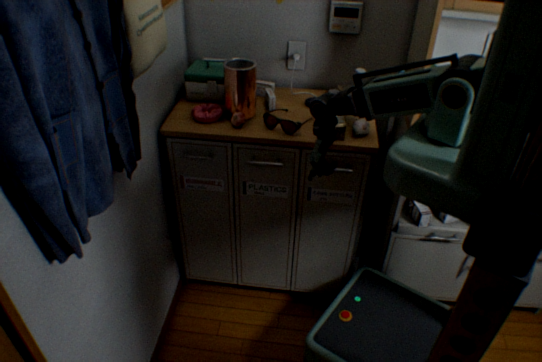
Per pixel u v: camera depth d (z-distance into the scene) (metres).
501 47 0.705
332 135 1.278
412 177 0.933
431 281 1.820
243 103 1.523
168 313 1.828
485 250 0.887
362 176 1.515
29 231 0.843
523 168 0.785
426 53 1.360
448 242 1.675
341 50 1.698
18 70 0.675
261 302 1.961
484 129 0.792
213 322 1.868
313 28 1.660
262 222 1.709
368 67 1.725
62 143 0.858
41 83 0.760
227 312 1.912
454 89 0.908
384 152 1.645
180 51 1.696
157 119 1.521
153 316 1.661
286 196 1.614
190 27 1.720
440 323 1.570
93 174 0.974
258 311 1.920
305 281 1.888
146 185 1.476
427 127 1.035
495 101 0.754
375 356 1.461
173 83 1.654
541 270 1.703
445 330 1.095
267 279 1.912
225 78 1.492
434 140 1.015
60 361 0.991
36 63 0.733
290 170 1.540
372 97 1.094
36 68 0.736
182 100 1.698
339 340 1.513
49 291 0.930
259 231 1.741
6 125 0.662
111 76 1.006
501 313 0.960
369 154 1.459
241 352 1.752
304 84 1.807
